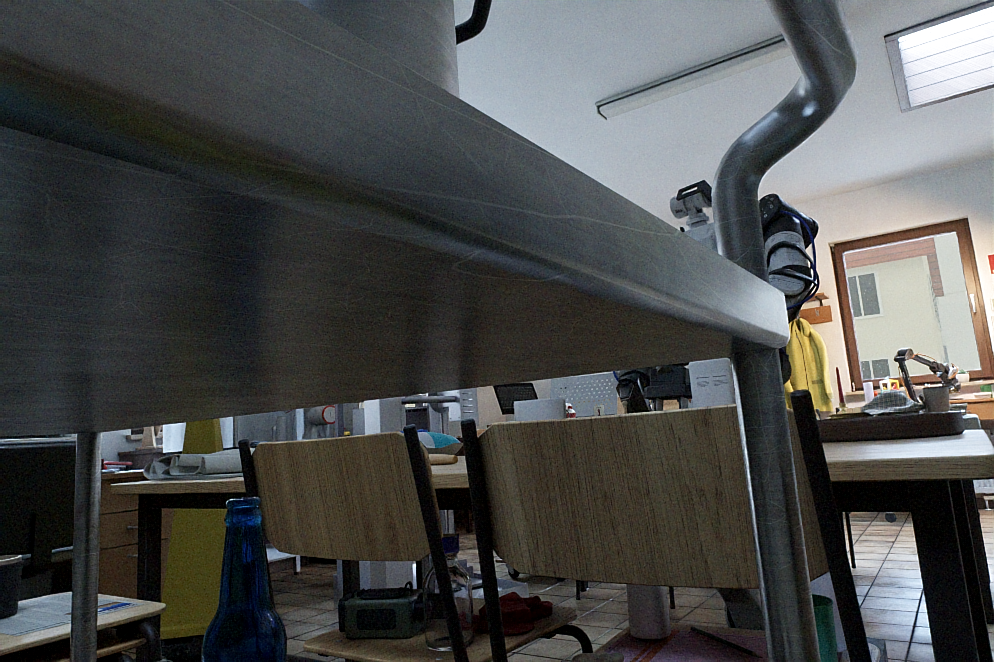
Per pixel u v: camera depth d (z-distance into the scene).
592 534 0.809
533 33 3.191
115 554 3.266
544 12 3.037
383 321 0.195
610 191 0.183
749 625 1.738
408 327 0.208
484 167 0.132
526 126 4.152
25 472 2.580
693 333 0.268
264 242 0.114
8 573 1.222
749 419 0.349
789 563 0.333
